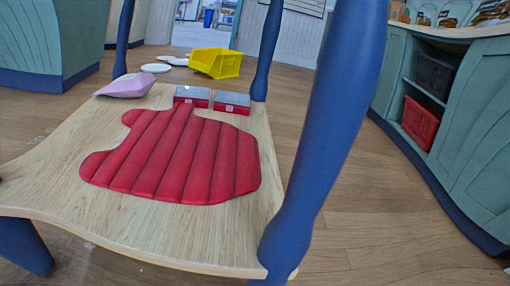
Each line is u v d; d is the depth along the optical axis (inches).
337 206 32.23
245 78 81.35
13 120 31.77
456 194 30.63
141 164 15.55
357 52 6.06
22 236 11.46
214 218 13.24
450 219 31.90
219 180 15.72
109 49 101.59
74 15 41.90
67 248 16.28
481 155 26.75
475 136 28.08
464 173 29.53
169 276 18.73
